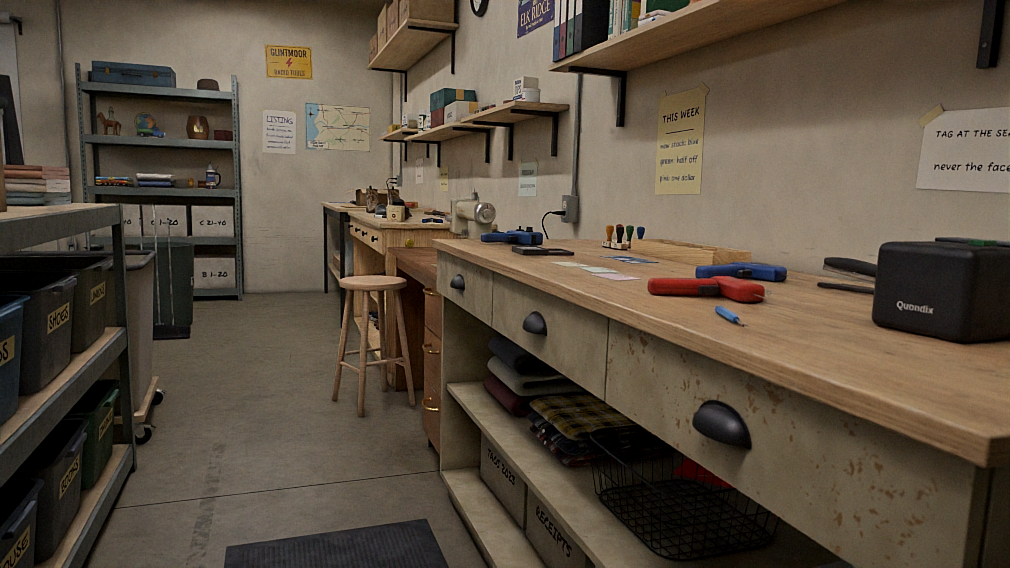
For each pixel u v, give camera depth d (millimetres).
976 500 517
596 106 2473
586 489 1474
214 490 2304
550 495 1440
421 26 4243
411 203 5080
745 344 762
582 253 1828
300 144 6373
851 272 1234
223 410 3111
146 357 2876
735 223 1742
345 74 6418
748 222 1695
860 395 591
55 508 1690
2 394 1396
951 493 529
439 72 4755
